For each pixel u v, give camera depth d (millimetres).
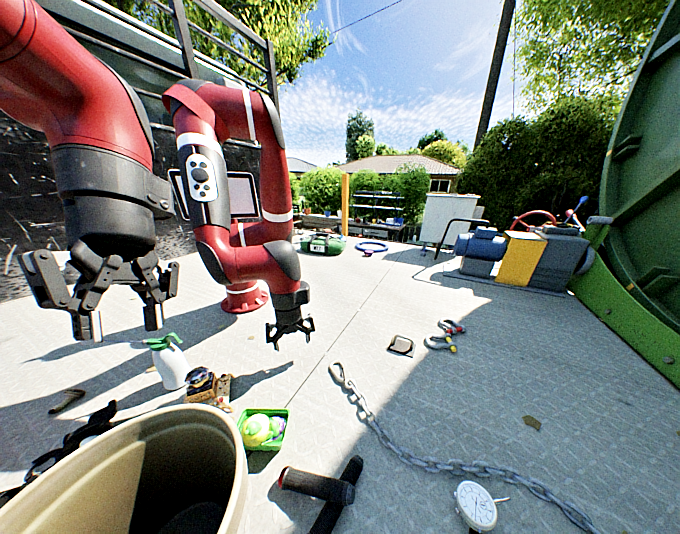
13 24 165
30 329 760
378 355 692
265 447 420
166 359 519
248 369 626
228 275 436
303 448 444
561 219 4390
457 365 663
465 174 5520
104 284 231
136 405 518
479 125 5473
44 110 211
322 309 933
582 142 3992
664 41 1016
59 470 245
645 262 878
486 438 472
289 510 360
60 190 222
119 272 250
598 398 571
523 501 379
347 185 1984
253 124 504
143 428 301
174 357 532
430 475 409
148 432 307
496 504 340
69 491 254
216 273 427
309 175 6704
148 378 588
